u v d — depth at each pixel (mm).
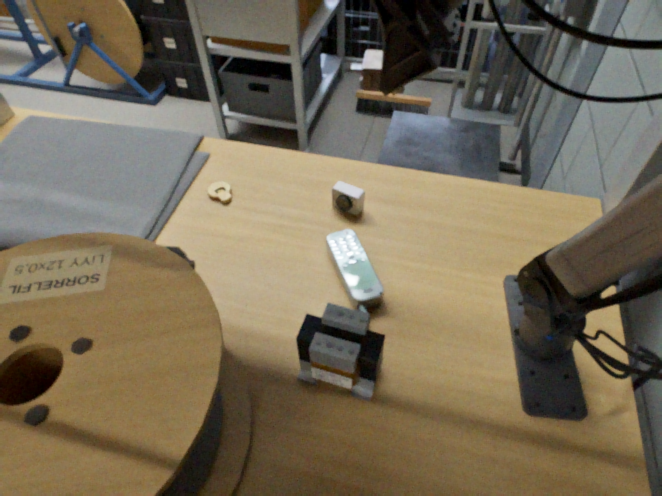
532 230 695
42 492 307
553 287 462
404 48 457
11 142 846
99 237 462
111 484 310
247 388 522
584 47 1393
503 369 546
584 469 471
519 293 606
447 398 523
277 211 730
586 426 500
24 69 2572
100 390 354
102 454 323
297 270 650
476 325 586
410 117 2133
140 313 401
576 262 429
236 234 698
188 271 432
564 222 706
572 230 694
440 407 516
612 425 500
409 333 580
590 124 1197
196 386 356
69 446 327
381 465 476
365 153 2085
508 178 1957
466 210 726
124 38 2173
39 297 413
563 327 489
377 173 790
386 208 732
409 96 2211
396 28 443
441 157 1931
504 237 687
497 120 2239
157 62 2283
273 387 534
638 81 949
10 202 738
